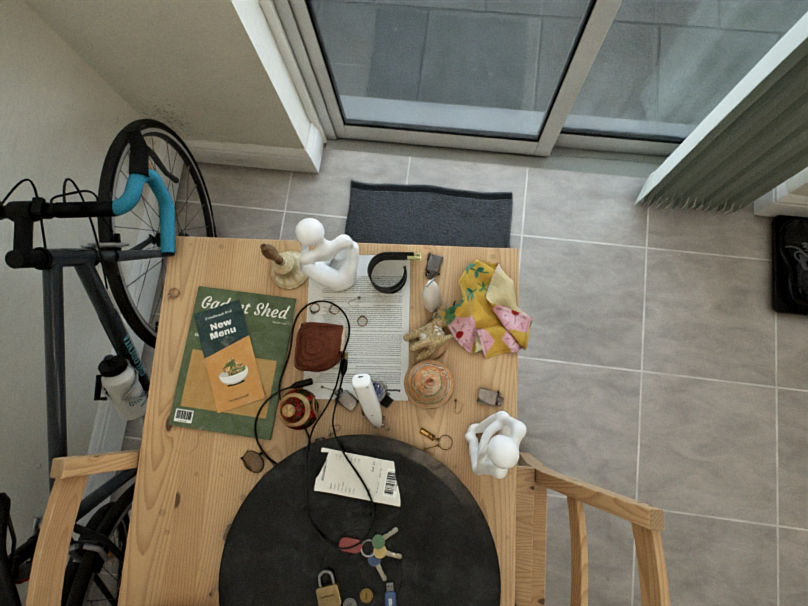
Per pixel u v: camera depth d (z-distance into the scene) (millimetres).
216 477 965
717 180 1522
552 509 1617
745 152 1400
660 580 769
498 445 710
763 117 1258
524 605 1161
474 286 1002
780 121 1216
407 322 1002
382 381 929
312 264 939
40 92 1253
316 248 841
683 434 1640
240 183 1882
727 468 1614
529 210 1808
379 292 1016
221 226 1854
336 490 901
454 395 972
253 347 1003
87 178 1445
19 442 1310
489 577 846
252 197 1869
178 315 1029
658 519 773
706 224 1767
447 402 970
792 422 1631
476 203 1816
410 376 945
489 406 965
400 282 967
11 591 816
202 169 1900
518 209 1810
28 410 1328
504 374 975
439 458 951
